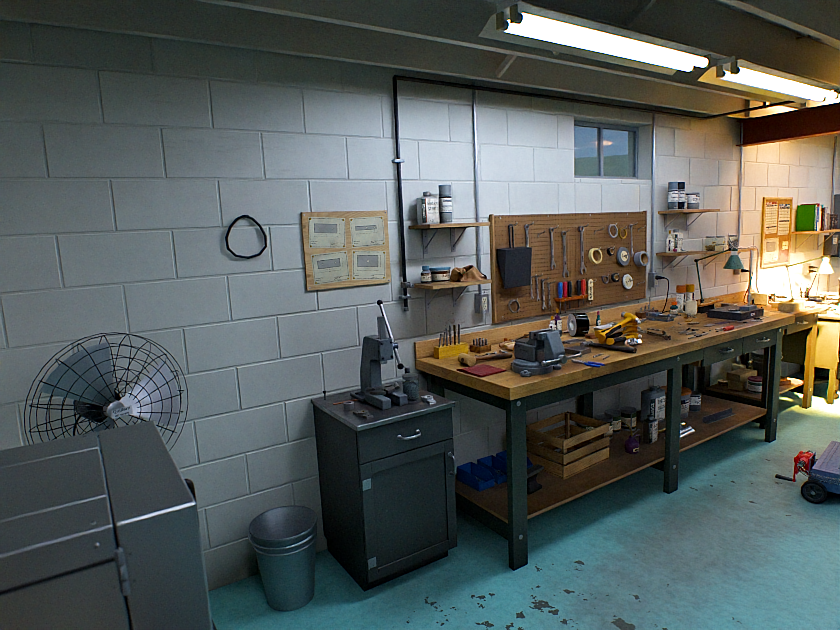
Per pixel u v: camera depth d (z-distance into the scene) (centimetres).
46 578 60.1
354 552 243.2
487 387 243.3
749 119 429.6
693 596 227.1
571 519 293.9
